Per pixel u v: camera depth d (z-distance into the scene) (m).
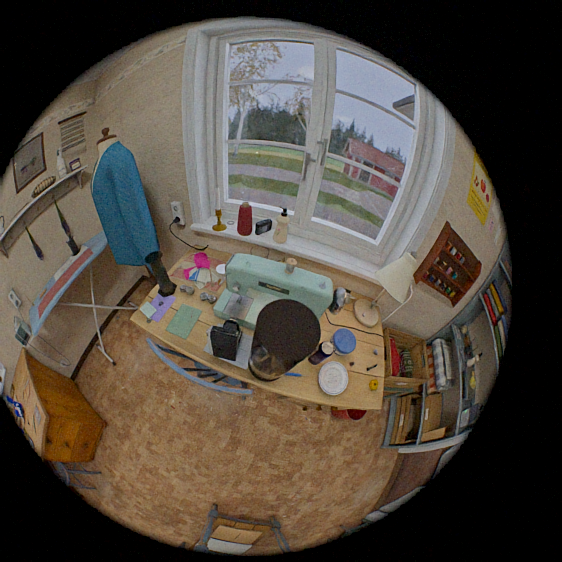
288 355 0.287
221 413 0.967
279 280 0.465
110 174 0.399
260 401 1.040
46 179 0.276
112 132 0.499
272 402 1.034
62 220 0.587
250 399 1.050
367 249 0.723
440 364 0.488
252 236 0.807
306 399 0.469
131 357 1.169
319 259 0.724
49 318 0.634
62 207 0.569
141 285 1.722
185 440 0.791
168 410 0.932
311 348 0.296
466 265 0.281
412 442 0.368
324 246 0.791
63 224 0.616
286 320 0.337
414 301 0.644
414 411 0.596
